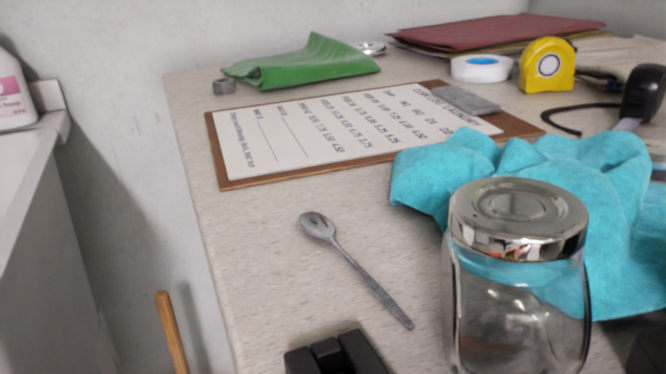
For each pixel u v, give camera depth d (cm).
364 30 94.9
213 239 35.3
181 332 109.5
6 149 72.3
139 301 102.7
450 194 31.6
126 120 86.9
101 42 80.6
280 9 88.0
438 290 28.7
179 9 82.5
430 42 77.5
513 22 89.0
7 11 74.6
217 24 85.5
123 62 82.9
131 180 91.7
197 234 100.9
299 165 44.7
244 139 51.4
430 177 36.3
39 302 52.9
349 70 71.4
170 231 98.6
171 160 92.7
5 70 70.9
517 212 19.6
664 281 26.7
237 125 55.5
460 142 41.9
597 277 26.2
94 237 93.8
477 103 54.7
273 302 28.7
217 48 87.1
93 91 83.2
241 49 88.6
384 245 33.2
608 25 87.7
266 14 87.6
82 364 66.9
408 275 30.2
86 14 78.3
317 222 35.9
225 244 34.6
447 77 69.5
